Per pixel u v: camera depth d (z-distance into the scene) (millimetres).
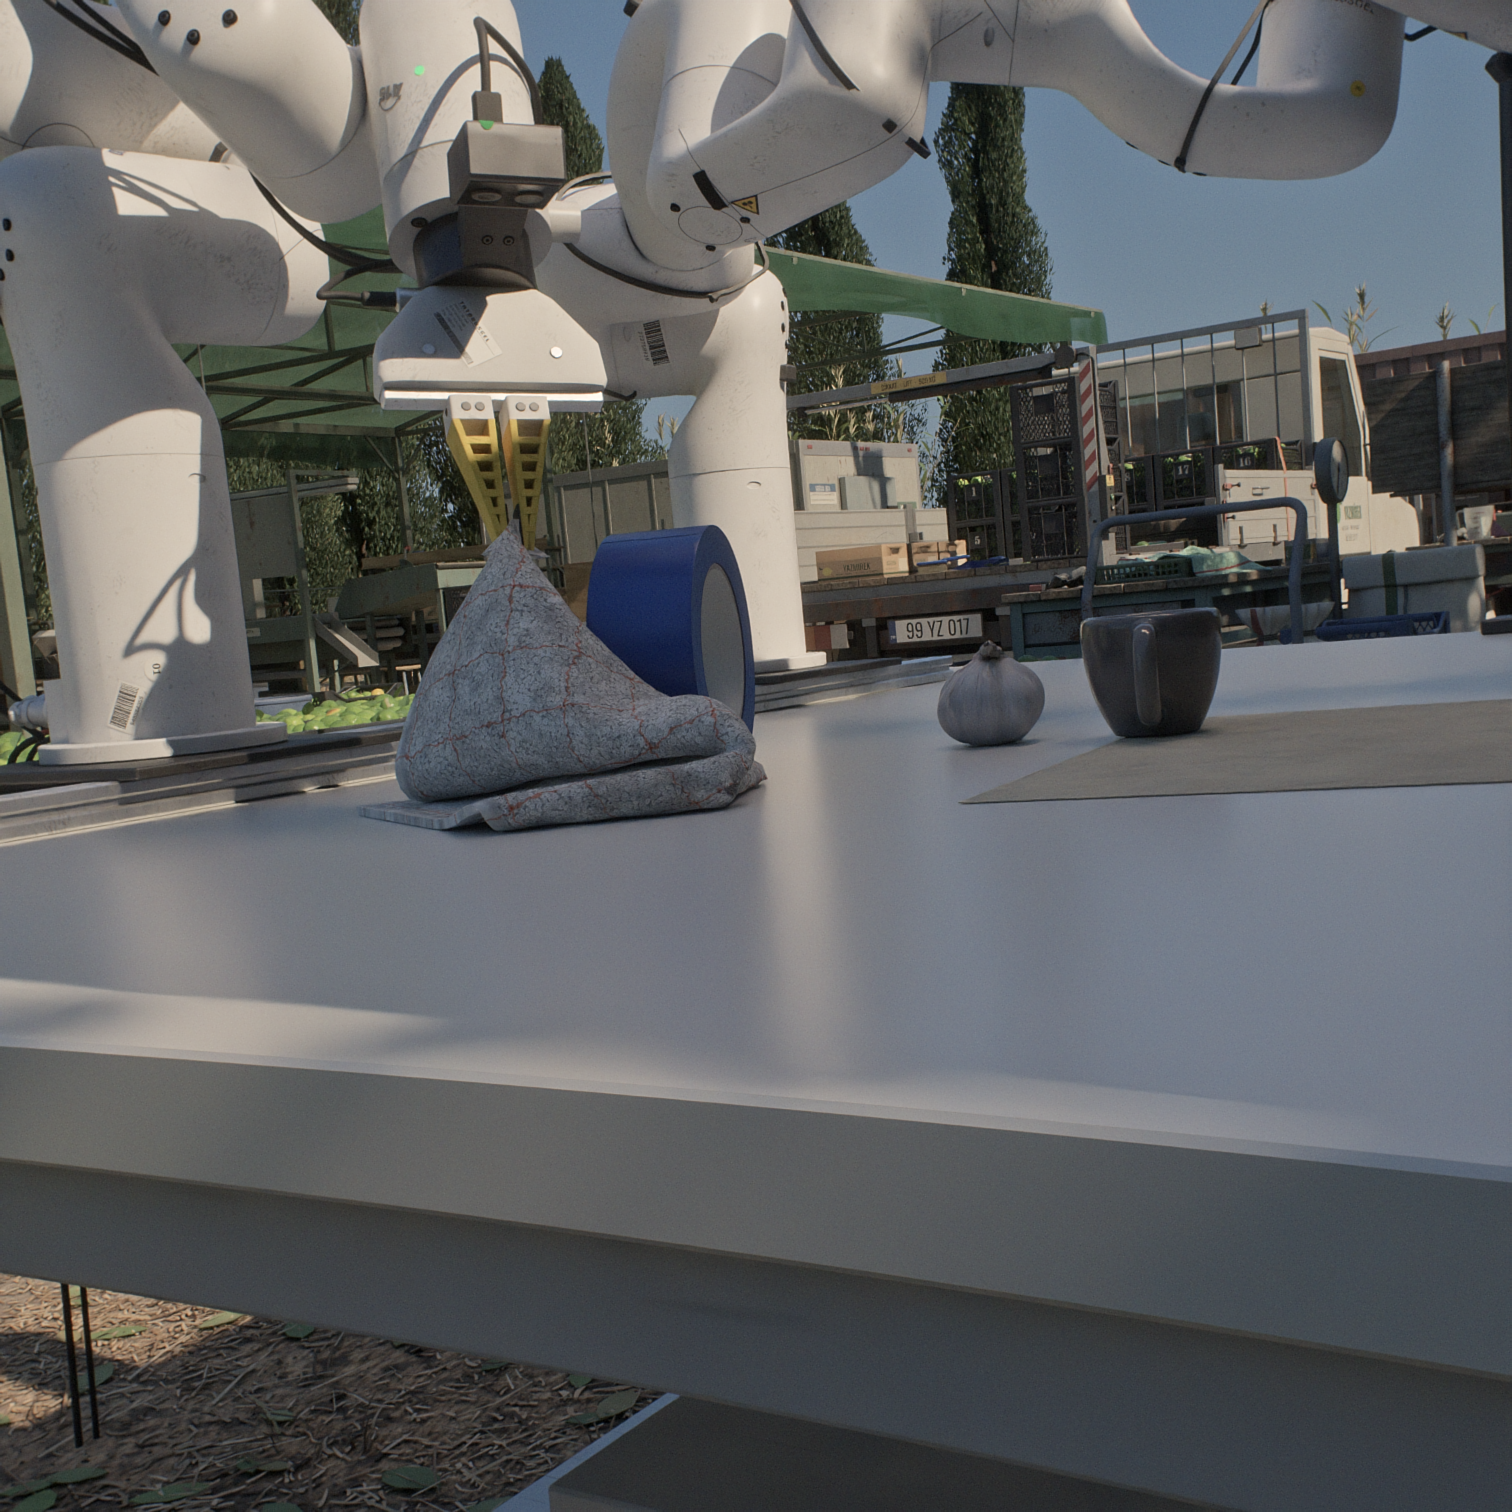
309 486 12028
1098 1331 287
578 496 20287
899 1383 308
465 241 851
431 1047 364
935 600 9541
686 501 1463
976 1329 299
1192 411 17899
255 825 856
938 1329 303
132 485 990
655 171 1155
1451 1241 247
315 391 16636
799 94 1070
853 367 26746
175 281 1008
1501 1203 243
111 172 990
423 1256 366
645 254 1340
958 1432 303
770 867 568
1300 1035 315
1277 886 459
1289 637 5687
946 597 9506
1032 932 426
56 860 782
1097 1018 339
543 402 868
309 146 912
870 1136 294
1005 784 735
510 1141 336
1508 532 9618
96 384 984
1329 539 6428
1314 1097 279
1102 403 9668
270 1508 1858
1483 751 703
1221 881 473
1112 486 8950
